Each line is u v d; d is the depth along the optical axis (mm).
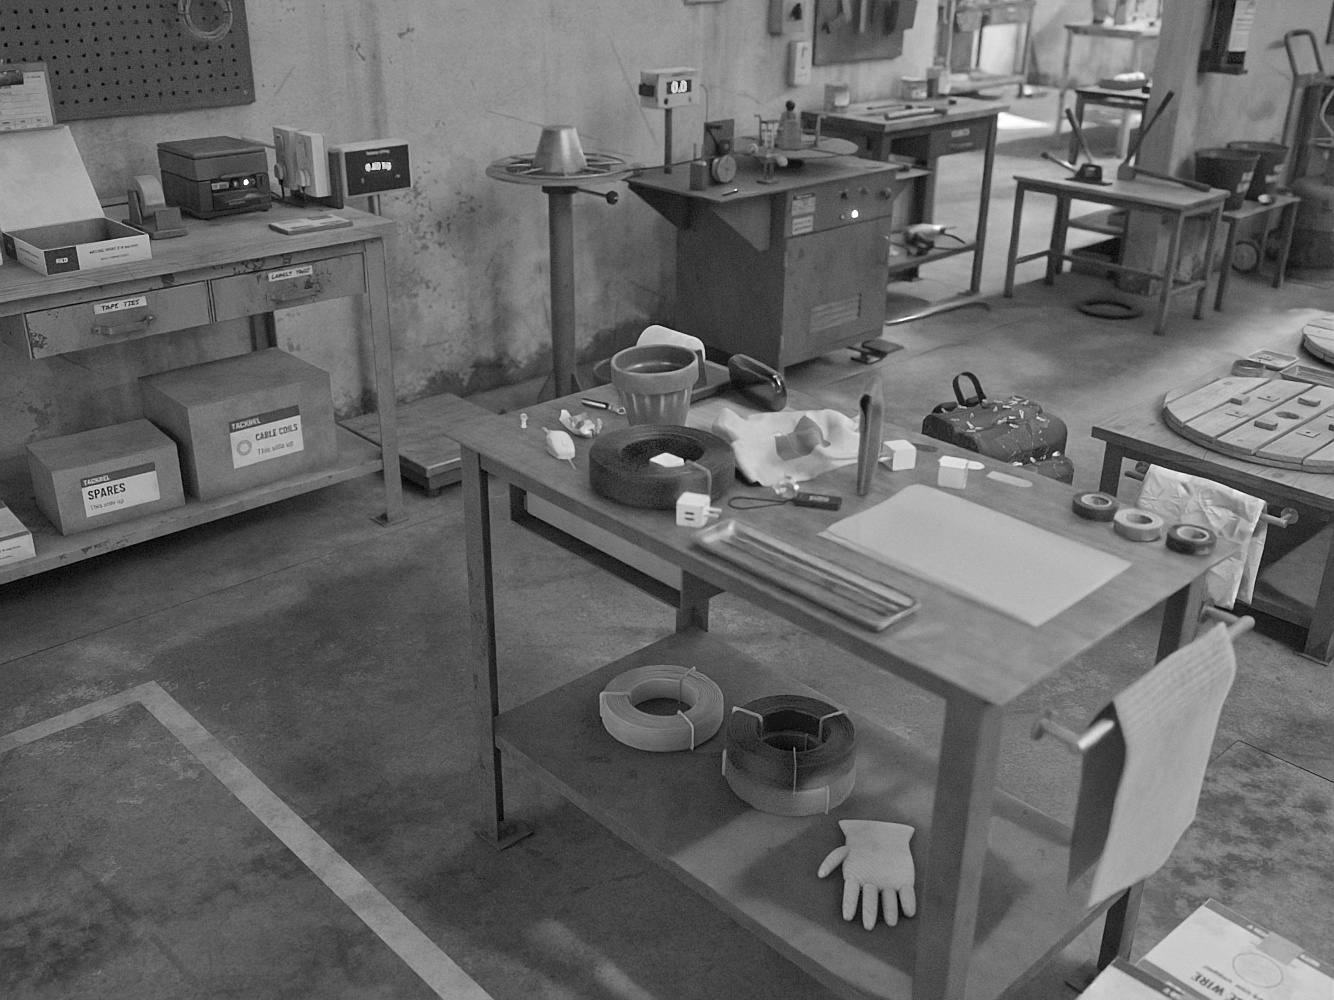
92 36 3485
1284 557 3433
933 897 1675
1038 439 3394
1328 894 2412
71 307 2981
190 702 2934
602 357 5132
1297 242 6259
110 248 2992
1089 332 5543
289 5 3845
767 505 1958
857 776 2304
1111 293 6101
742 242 4711
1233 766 2767
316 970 2211
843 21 5395
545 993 2171
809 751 2200
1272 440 3232
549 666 3090
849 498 1989
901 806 2229
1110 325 5639
